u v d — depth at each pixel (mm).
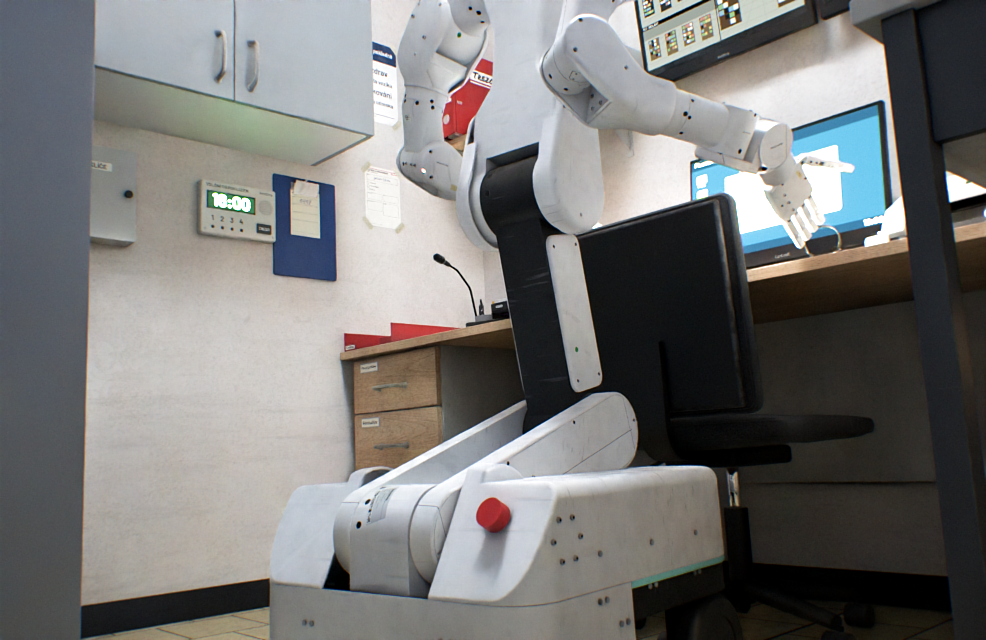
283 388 2656
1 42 1041
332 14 2557
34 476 998
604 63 1327
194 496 2421
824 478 2205
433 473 1336
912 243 919
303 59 2464
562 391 1470
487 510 1063
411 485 1205
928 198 911
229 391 2536
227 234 2567
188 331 2478
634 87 1343
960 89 904
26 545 982
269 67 2385
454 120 3004
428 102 1753
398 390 2604
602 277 1870
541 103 1484
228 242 2602
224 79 2286
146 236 2435
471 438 1414
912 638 1776
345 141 2632
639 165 2783
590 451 1397
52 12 1087
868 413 2135
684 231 1717
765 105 2465
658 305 1765
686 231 1713
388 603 1114
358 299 2891
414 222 3103
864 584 2165
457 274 3207
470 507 1115
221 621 2322
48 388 1021
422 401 2515
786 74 2423
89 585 2205
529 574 1003
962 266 1668
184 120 2414
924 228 911
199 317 2506
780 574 2330
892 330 2107
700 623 1296
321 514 1289
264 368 2623
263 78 2367
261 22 2388
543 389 1494
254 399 2586
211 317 2531
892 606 2108
